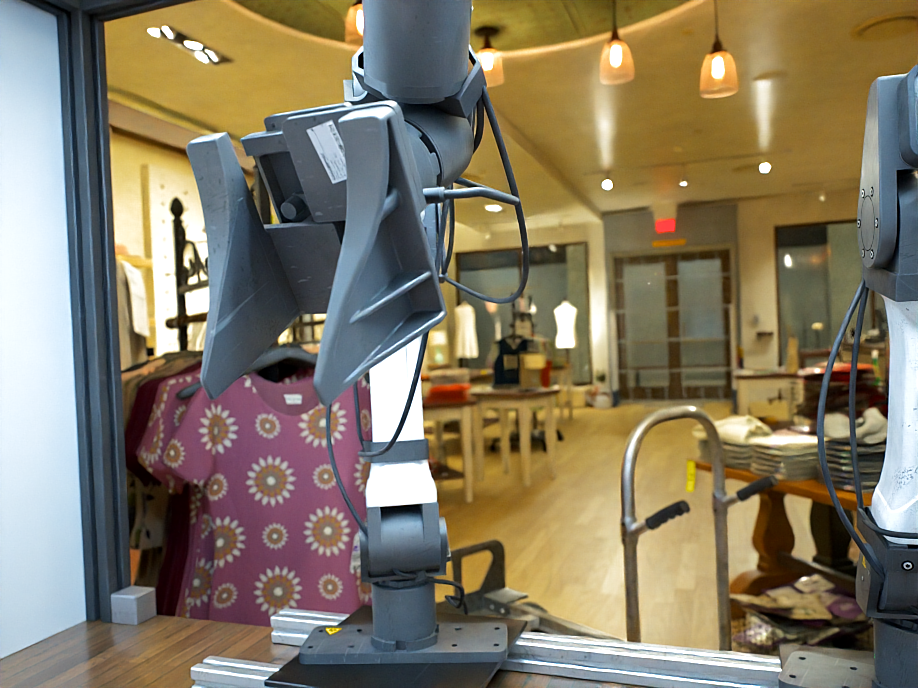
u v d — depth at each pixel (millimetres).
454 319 13392
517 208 469
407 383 699
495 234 13097
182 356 2021
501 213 11239
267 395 1490
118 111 5903
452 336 13413
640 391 12451
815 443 2713
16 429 866
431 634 718
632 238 12136
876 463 2446
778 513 3094
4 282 858
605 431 8950
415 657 699
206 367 335
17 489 865
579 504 5186
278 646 842
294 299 396
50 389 912
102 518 934
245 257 359
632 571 1726
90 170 931
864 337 8749
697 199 11599
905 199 481
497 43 4645
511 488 5828
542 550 4116
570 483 5927
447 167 415
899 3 4729
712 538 4211
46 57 923
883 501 557
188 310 6720
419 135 397
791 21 4939
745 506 4928
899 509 534
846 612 2427
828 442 2583
